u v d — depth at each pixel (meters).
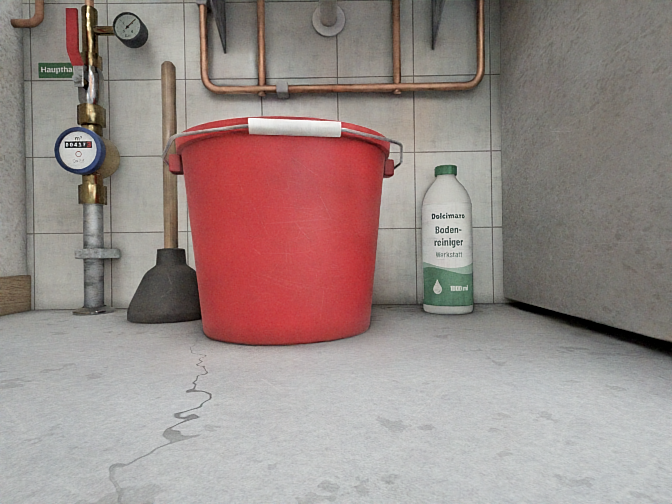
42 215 0.831
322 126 0.422
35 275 0.831
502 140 0.783
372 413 0.274
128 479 0.199
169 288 0.660
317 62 0.831
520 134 0.707
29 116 0.833
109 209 0.831
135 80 0.832
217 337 0.503
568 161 0.564
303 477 0.198
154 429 0.255
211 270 0.496
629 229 0.449
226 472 0.204
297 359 0.415
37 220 0.831
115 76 0.832
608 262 0.484
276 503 0.178
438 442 0.232
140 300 0.656
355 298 0.513
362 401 0.296
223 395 0.314
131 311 0.659
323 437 0.240
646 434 0.240
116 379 0.359
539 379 0.342
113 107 0.832
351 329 0.513
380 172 0.545
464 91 0.829
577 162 0.543
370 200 0.521
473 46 0.830
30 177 0.832
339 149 0.475
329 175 0.471
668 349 0.439
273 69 0.831
